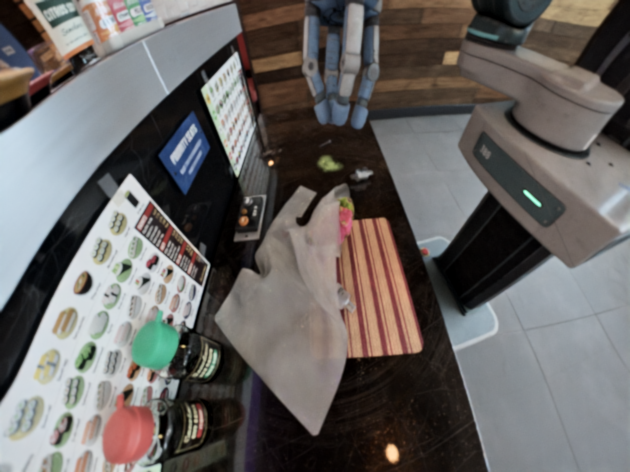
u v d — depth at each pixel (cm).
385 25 154.1
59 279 14.8
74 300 15.6
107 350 18.5
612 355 71.0
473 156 33.9
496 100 193.2
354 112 28.0
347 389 26.9
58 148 13.8
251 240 43.8
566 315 86.1
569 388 69.7
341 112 24.8
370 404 25.6
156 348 18.5
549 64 23.3
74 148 15.3
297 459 23.2
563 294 91.9
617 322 77.7
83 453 13.9
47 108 12.4
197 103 39.2
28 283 12.0
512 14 23.3
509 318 91.0
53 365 12.9
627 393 62.3
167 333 20.1
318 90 25.2
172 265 29.8
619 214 17.0
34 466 10.1
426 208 136.8
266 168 58.5
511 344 84.7
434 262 86.3
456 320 72.0
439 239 92.5
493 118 29.8
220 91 47.8
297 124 72.1
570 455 57.5
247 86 70.5
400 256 37.4
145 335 19.0
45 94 23.8
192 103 37.5
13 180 10.2
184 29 31.8
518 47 27.2
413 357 28.0
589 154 22.9
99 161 18.0
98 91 17.4
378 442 23.2
